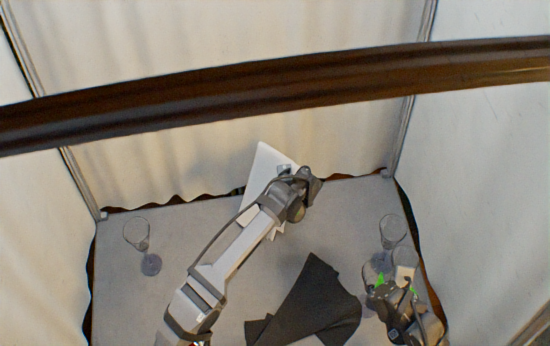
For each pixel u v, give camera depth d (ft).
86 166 4.272
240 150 4.448
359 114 4.248
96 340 3.993
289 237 4.520
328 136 4.420
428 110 3.907
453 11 3.184
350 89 0.838
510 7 2.450
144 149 4.142
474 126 3.093
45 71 3.409
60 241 3.769
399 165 4.684
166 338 2.941
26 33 3.123
